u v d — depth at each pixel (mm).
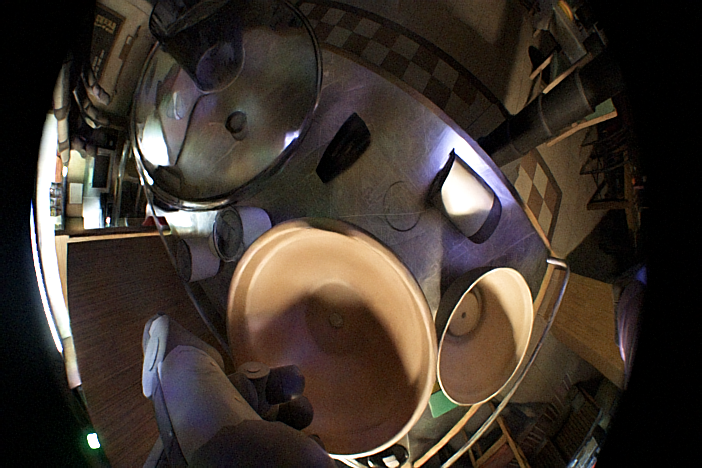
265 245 192
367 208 289
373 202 287
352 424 219
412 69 1145
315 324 307
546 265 212
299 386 113
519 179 991
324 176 291
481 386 178
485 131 820
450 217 225
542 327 940
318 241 220
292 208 316
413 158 270
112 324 125
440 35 1059
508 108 967
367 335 286
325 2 1253
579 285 534
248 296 233
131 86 743
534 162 933
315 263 268
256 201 332
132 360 133
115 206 883
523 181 980
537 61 757
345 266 263
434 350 154
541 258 216
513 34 823
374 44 1193
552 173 871
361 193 290
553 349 877
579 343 392
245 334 236
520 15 720
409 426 162
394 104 272
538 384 918
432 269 271
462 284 185
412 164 271
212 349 61
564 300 670
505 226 238
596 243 629
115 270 180
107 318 119
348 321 294
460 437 1143
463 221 209
